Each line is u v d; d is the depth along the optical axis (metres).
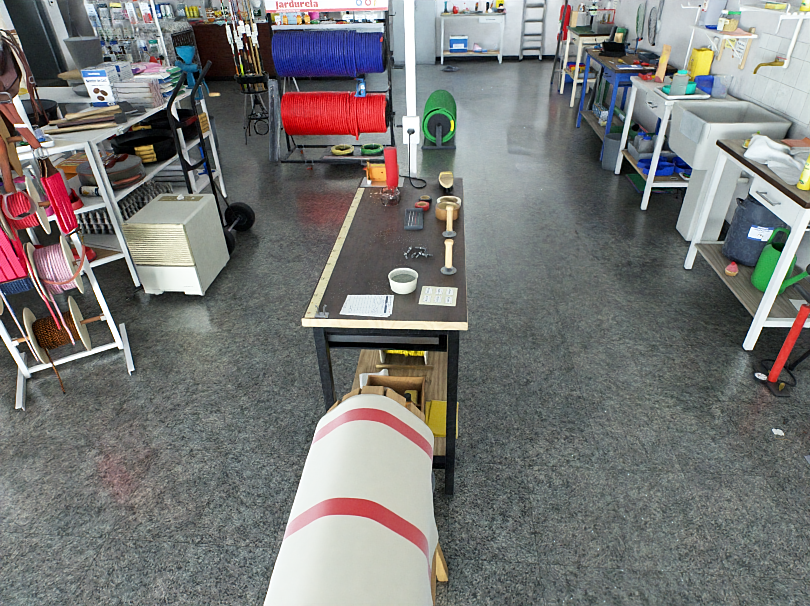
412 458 1.253
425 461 1.288
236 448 2.243
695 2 4.386
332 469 1.160
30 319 2.574
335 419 1.321
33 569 1.815
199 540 1.890
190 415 2.414
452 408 1.748
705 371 2.576
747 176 3.562
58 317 2.588
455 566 1.786
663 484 2.038
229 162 5.455
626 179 4.764
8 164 2.035
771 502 1.960
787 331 2.827
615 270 3.412
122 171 3.168
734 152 2.789
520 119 6.580
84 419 2.410
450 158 5.382
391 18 10.093
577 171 4.969
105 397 2.529
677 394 2.448
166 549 1.864
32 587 1.762
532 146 5.648
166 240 3.004
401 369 2.345
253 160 5.490
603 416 2.344
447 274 1.749
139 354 2.802
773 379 2.478
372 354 2.439
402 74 9.308
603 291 3.205
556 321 2.957
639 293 3.176
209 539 1.892
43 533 1.929
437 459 1.923
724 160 2.983
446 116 5.501
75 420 2.406
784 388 2.447
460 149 5.624
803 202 2.236
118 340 2.807
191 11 9.953
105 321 3.070
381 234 2.017
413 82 2.339
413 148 2.505
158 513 1.987
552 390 2.492
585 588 1.713
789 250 2.364
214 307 3.166
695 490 2.012
